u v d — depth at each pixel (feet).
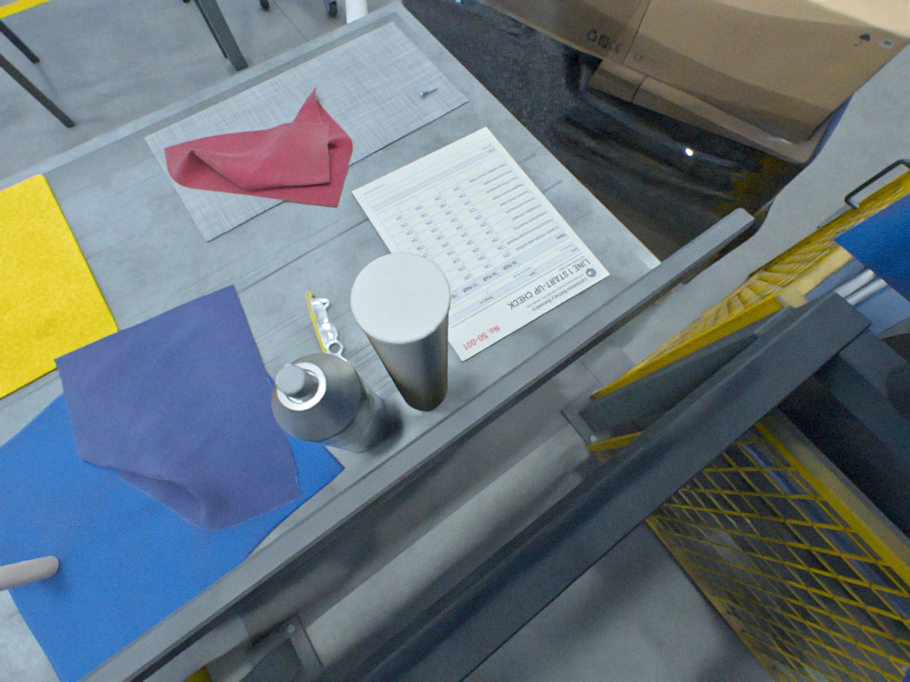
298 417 0.839
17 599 1.211
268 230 1.644
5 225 1.639
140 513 1.289
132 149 1.783
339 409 0.873
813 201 5.233
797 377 1.568
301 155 1.720
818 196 5.258
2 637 1.184
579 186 1.713
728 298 4.442
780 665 3.596
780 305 1.905
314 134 1.773
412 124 1.820
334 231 1.642
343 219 1.661
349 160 1.748
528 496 4.057
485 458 4.180
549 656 3.616
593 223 1.651
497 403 1.010
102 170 1.745
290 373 0.773
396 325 0.671
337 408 0.868
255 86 1.898
